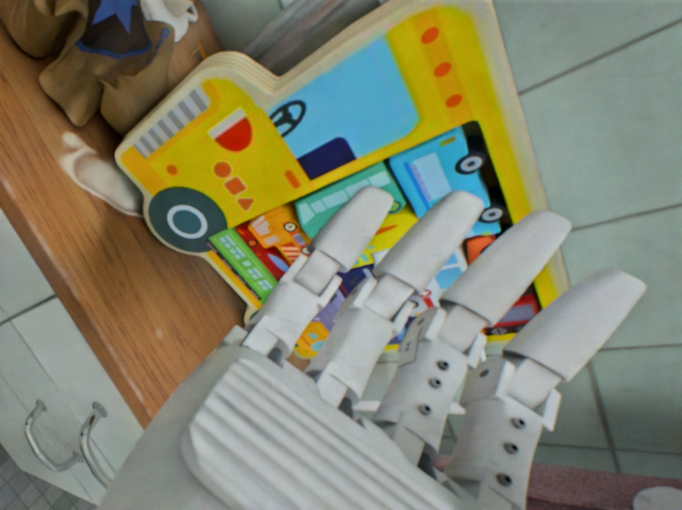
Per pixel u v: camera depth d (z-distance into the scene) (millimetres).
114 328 281
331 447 53
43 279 306
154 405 293
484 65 155
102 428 402
